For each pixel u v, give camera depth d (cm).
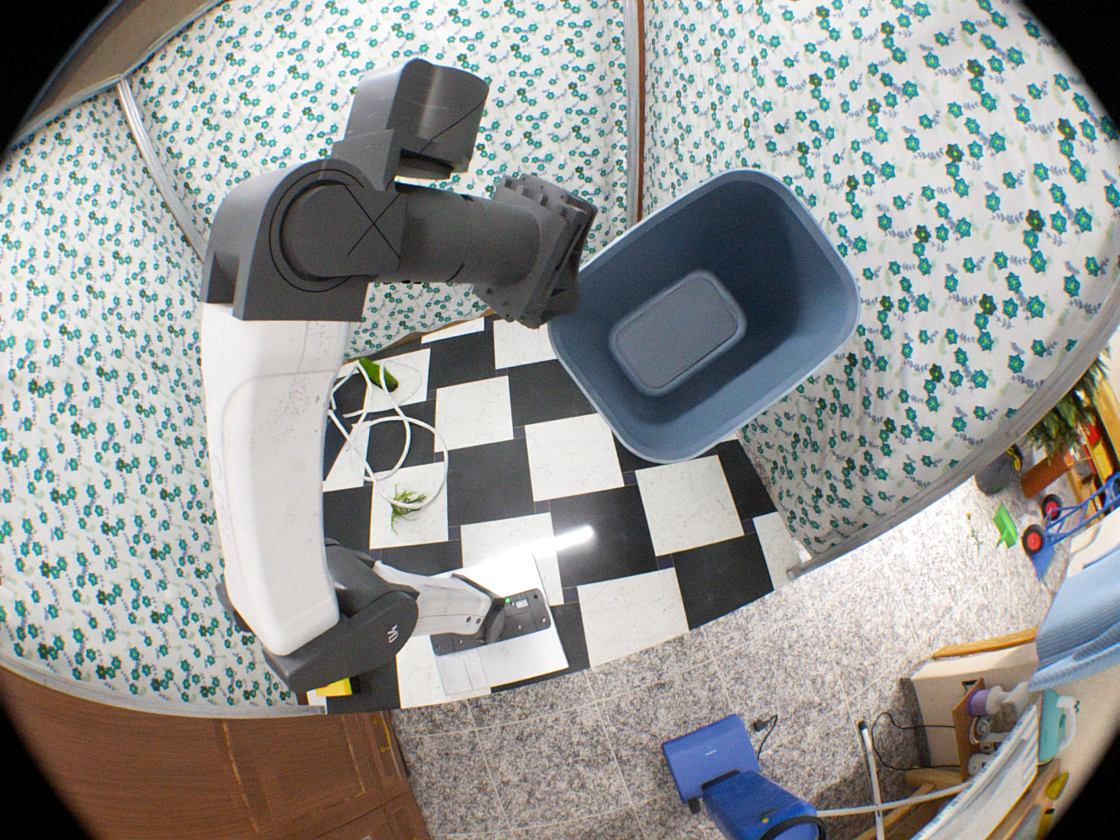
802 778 89.9
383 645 22.9
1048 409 13.1
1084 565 33.2
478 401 82.9
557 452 75.1
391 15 33.2
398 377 88.9
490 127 58.8
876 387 36.7
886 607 120.4
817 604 127.7
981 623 101.0
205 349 11.9
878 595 124.0
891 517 34.9
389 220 13.4
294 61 33.4
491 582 61.3
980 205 15.4
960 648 87.0
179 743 29.1
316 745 68.1
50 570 12.0
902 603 119.4
